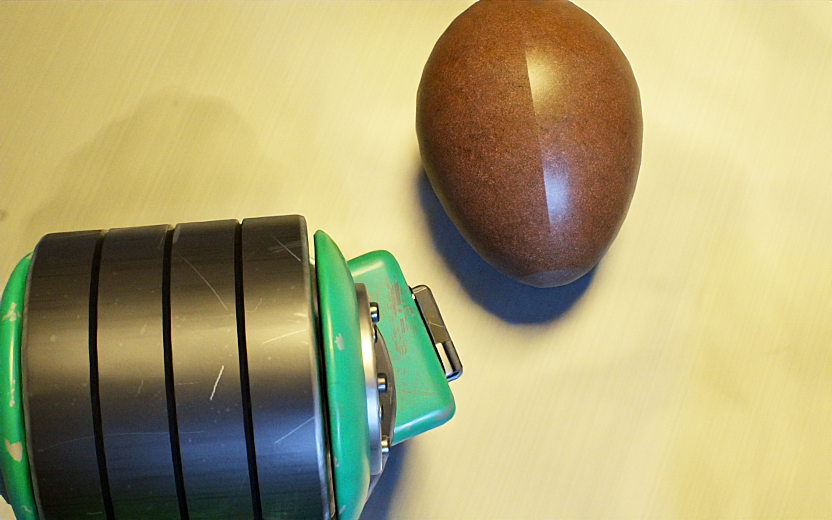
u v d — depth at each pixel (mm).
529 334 368
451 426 361
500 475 356
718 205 377
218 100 391
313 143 386
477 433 360
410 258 375
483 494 355
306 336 146
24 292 153
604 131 329
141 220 380
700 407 360
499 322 369
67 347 144
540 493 354
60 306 147
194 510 147
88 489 144
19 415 145
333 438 148
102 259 152
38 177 385
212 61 395
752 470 355
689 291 370
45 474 144
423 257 375
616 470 356
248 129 388
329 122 388
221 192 382
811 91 387
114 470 144
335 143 386
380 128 387
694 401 361
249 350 146
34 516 148
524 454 358
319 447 146
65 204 383
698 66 390
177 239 156
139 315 147
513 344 367
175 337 145
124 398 144
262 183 383
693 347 365
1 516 356
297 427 145
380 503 355
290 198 381
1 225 381
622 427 359
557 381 363
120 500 146
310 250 376
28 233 380
